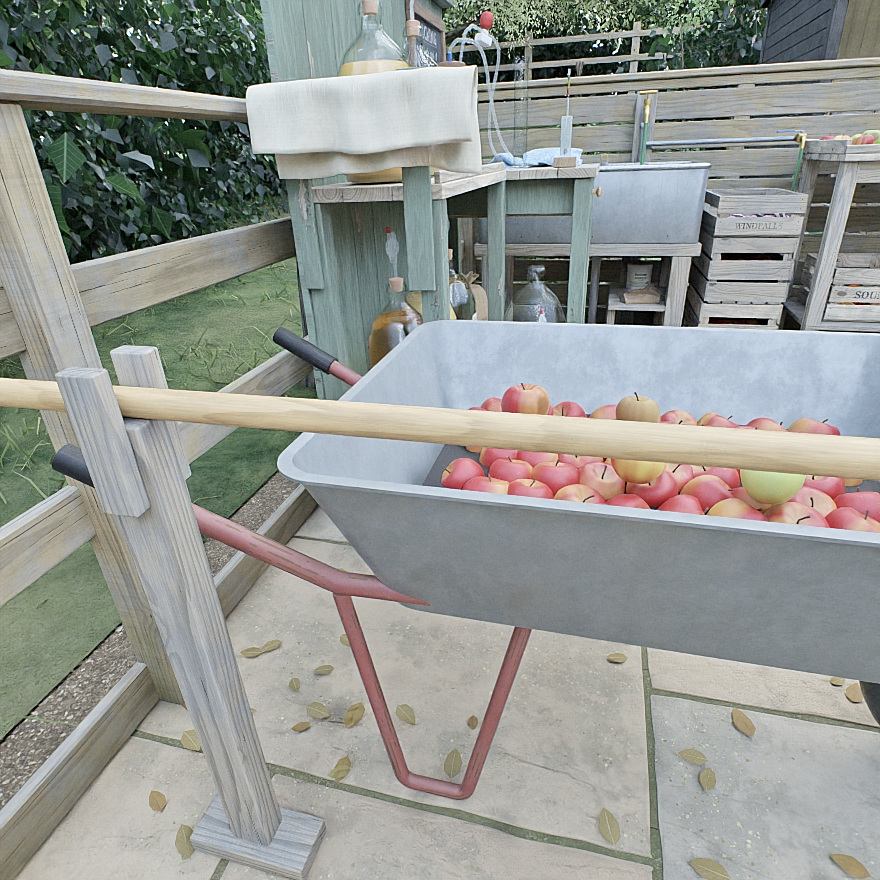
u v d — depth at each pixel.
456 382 1.107
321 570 0.723
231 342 3.024
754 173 2.681
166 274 0.983
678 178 2.262
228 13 4.718
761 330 0.967
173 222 4.066
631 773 0.902
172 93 0.878
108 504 0.526
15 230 0.675
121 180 2.528
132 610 0.950
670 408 1.017
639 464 0.697
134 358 0.520
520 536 0.571
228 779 0.739
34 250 0.700
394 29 1.594
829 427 0.870
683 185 2.268
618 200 2.353
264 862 0.780
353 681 1.087
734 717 0.976
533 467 0.826
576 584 0.607
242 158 4.834
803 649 0.592
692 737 0.953
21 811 0.793
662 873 0.778
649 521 0.493
